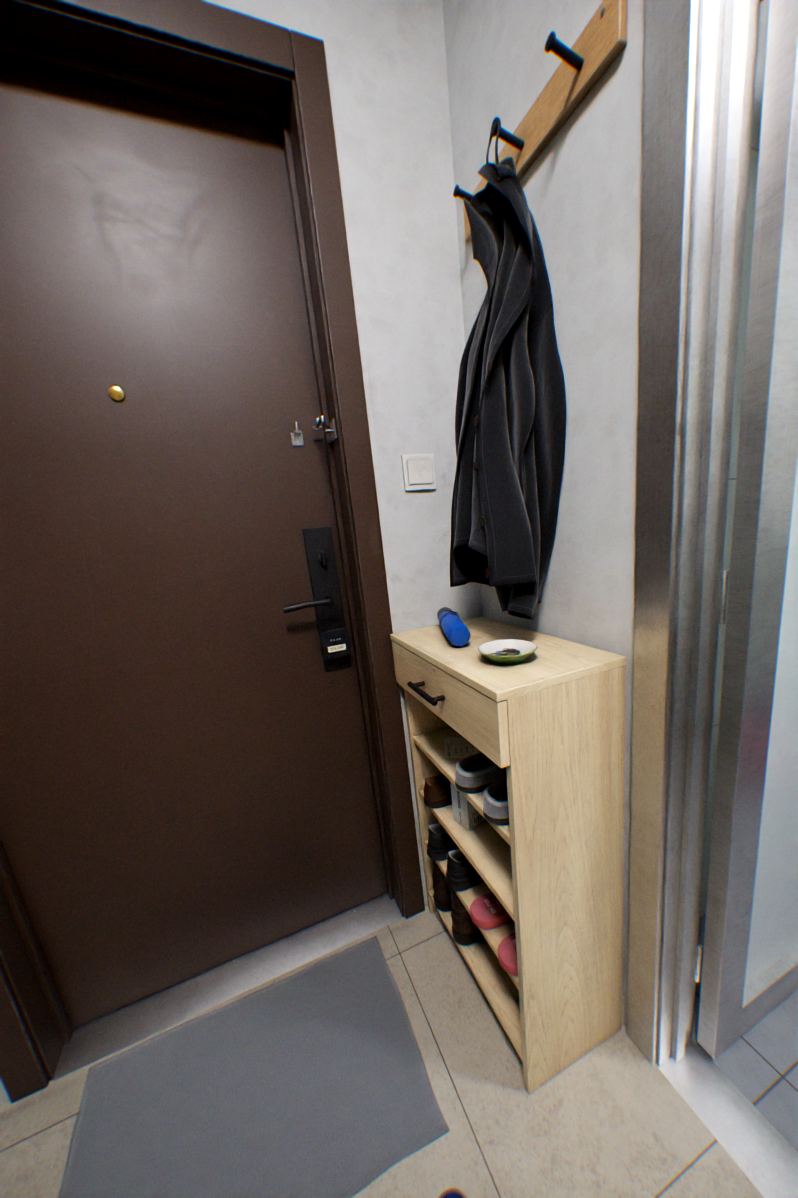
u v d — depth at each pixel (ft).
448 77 3.036
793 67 1.668
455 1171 2.512
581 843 2.579
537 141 2.372
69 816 3.191
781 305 1.861
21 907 3.117
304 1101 2.879
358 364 3.104
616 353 2.220
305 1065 3.075
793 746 2.728
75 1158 2.715
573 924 2.683
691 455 2.003
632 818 2.648
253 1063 3.118
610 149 2.054
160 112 2.714
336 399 3.122
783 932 3.146
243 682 3.522
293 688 3.697
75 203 2.632
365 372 3.173
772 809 2.762
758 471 2.022
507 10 2.461
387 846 4.237
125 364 2.863
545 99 2.276
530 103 2.431
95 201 2.666
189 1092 2.988
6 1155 2.775
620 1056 2.962
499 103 2.644
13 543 2.793
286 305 3.177
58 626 2.964
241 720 3.569
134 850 3.412
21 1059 3.012
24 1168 2.706
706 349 1.924
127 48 2.432
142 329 2.866
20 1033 2.981
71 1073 3.185
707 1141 2.530
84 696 3.097
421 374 3.342
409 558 3.570
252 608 3.450
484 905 3.181
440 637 3.291
